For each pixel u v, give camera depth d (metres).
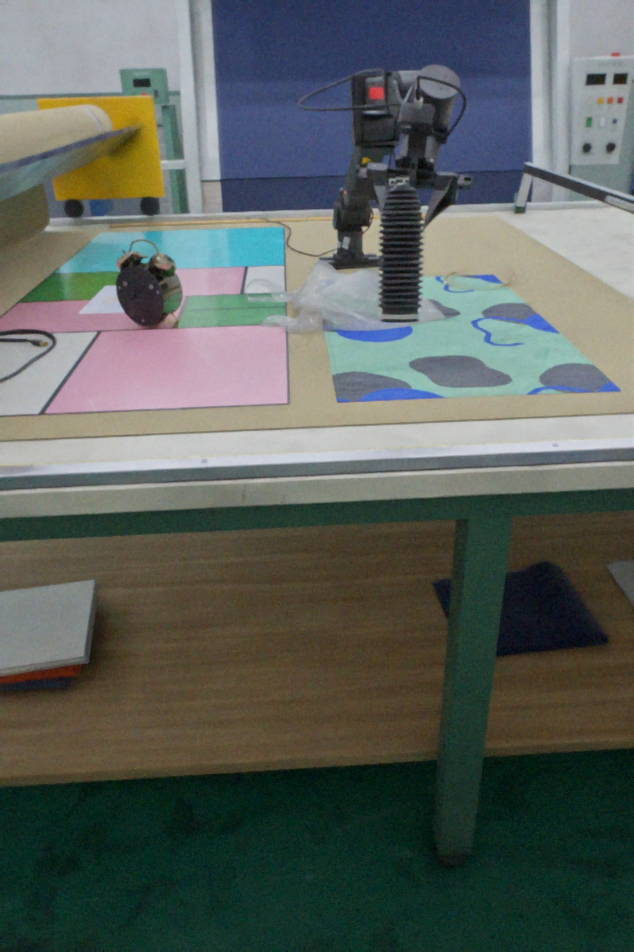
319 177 3.403
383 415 0.935
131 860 1.300
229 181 3.366
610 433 0.879
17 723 1.273
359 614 1.511
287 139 3.362
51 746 1.227
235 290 1.512
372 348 1.166
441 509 0.908
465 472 0.806
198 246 1.928
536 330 1.228
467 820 1.216
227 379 1.060
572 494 0.908
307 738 1.229
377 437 0.884
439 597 1.547
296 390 1.018
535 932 1.175
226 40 3.311
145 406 0.978
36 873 1.282
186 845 1.323
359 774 1.449
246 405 0.973
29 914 1.219
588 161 3.325
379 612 1.515
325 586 1.597
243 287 1.532
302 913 1.210
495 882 1.249
